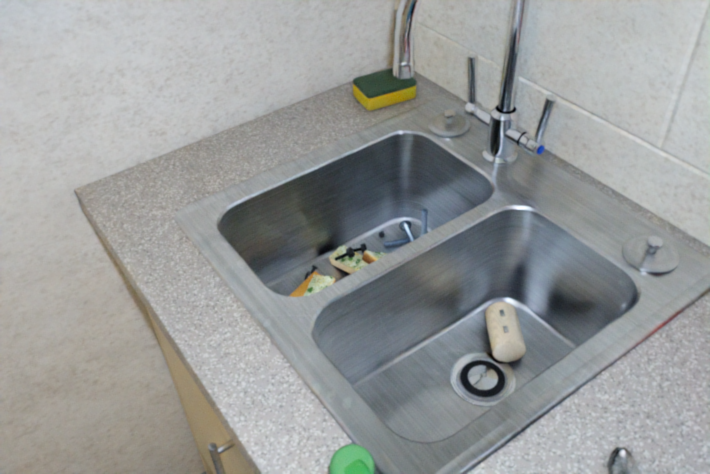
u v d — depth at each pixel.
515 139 0.955
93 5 0.893
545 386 0.709
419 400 0.903
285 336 0.772
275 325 0.784
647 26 0.805
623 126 0.896
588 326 0.923
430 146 1.070
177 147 1.090
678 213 0.882
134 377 1.319
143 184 1.002
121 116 1.003
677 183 0.863
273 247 1.043
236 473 1.136
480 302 1.018
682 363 0.728
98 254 1.112
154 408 1.404
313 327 0.789
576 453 0.654
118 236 0.916
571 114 0.962
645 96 0.848
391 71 1.162
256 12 1.042
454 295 0.966
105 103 0.977
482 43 1.052
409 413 0.889
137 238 0.912
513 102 0.947
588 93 0.921
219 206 0.953
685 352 0.738
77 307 1.145
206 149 1.063
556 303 0.960
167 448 1.503
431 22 1.133
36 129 0.938
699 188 0.840
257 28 1.058
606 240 0.871
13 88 0.890
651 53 0.816
